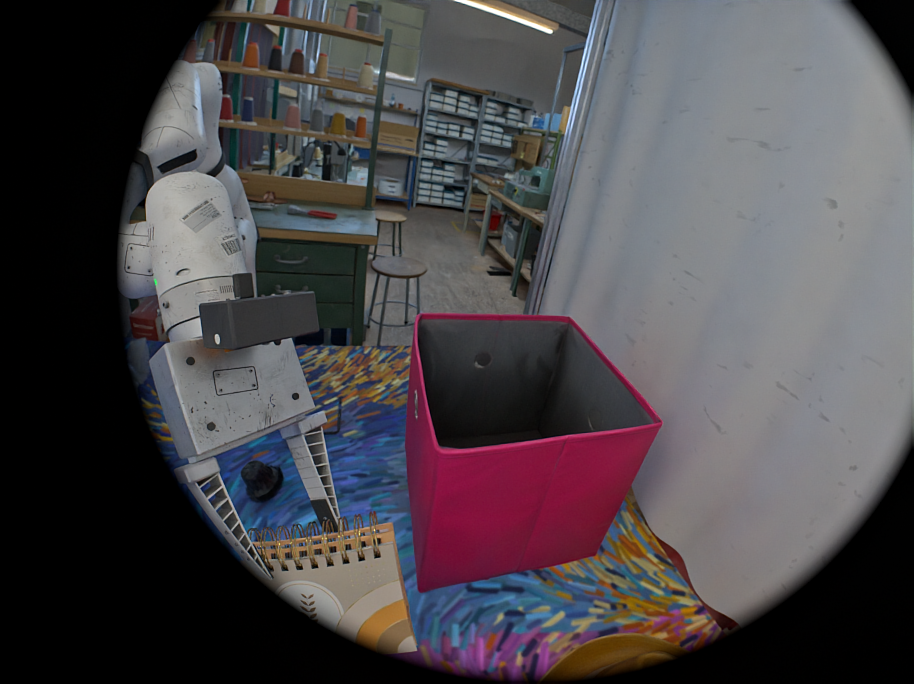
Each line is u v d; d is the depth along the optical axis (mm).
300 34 3096
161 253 240
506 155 6675
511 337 627
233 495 452
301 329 252
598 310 800
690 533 521
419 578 404
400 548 462
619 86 778
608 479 431
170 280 238
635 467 444
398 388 777
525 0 2891
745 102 490
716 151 532
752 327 457
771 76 453
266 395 267
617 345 715
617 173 742
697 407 528
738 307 484
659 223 634
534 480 383
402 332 2383
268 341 227
